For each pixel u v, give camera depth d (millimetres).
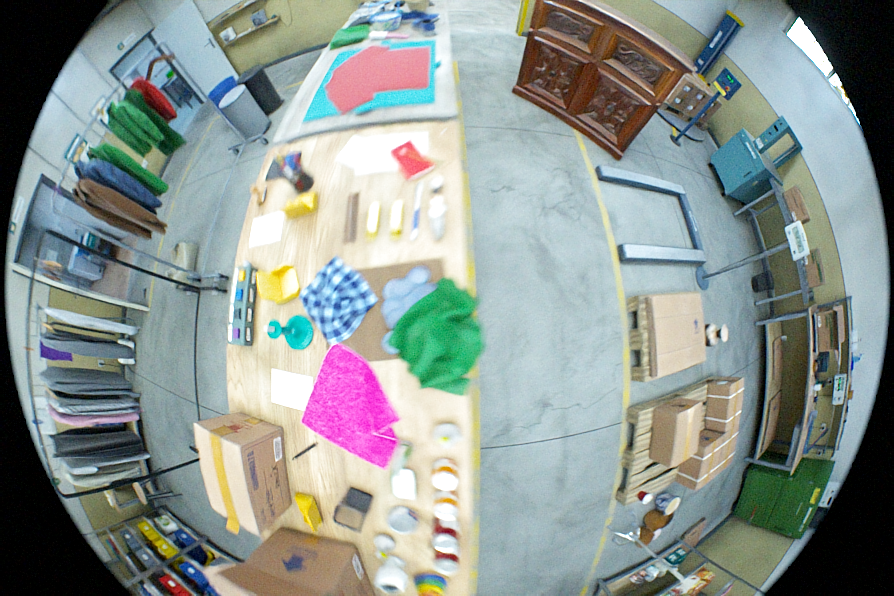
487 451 1315
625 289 1538
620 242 1619
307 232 700
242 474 354
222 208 1711
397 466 435
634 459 1129
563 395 1388
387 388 603
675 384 1365
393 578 361
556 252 1595
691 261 1527
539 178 1728
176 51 1013
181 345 1417
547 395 1390
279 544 374
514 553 1096
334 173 749
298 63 2278
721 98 1546
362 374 590
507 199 1681
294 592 200
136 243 1682
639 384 1383
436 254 682
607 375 1408
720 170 1693
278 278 657
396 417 583
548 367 1430
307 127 812
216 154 1901
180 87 2228
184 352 1404
